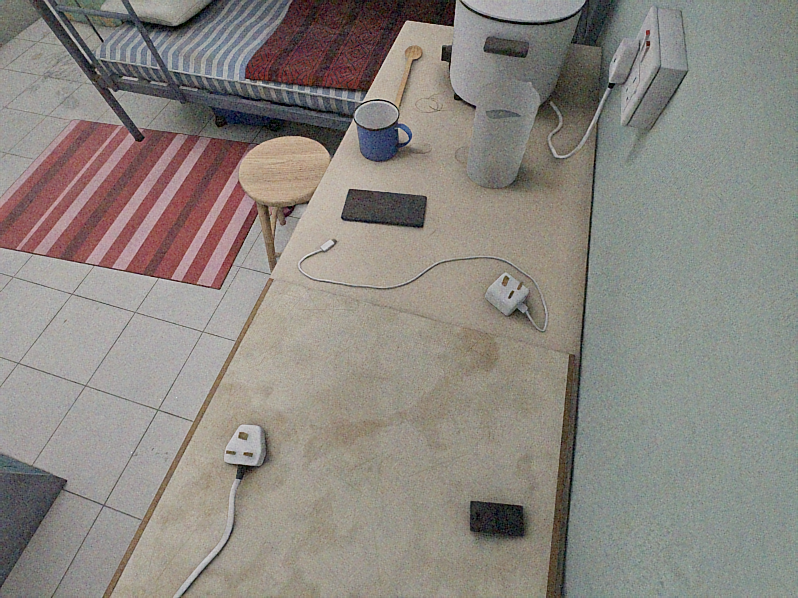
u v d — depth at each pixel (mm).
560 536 457
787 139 265
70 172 1809
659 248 413
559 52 716
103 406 1285
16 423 1262
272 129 1881
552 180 731
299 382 540
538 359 550
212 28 1563
